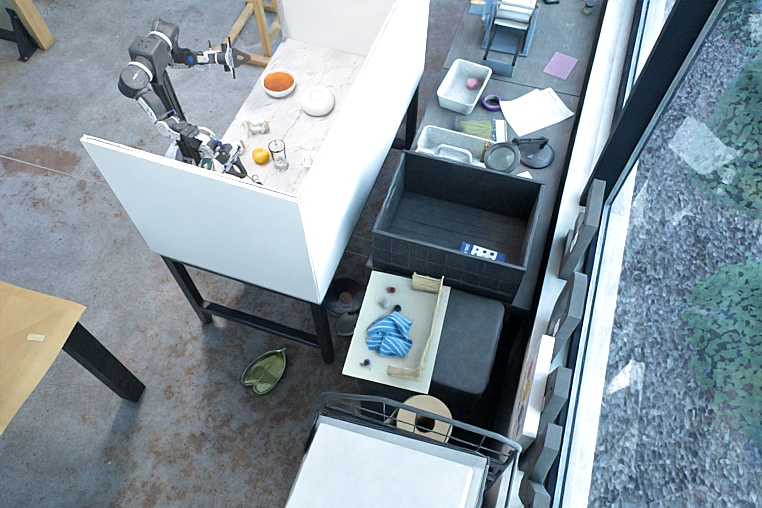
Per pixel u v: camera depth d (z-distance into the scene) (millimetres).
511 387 2635
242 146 2873
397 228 2615
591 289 2304
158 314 3327
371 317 2375
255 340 3243
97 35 4441
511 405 2448
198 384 3126
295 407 3059
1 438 3009
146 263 3489
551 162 2782
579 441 2076
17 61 4309
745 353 2843
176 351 3218
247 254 2334
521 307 2433
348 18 3047
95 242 3564
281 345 3227
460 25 3269
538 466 1754
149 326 3292
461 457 1404
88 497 2866
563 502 1981
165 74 2730
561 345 2072
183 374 3154
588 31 3228
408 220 2635
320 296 2458
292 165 2857
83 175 3810
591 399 2168
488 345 2316
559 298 2176
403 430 1532
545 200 2693
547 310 2321
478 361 2285
